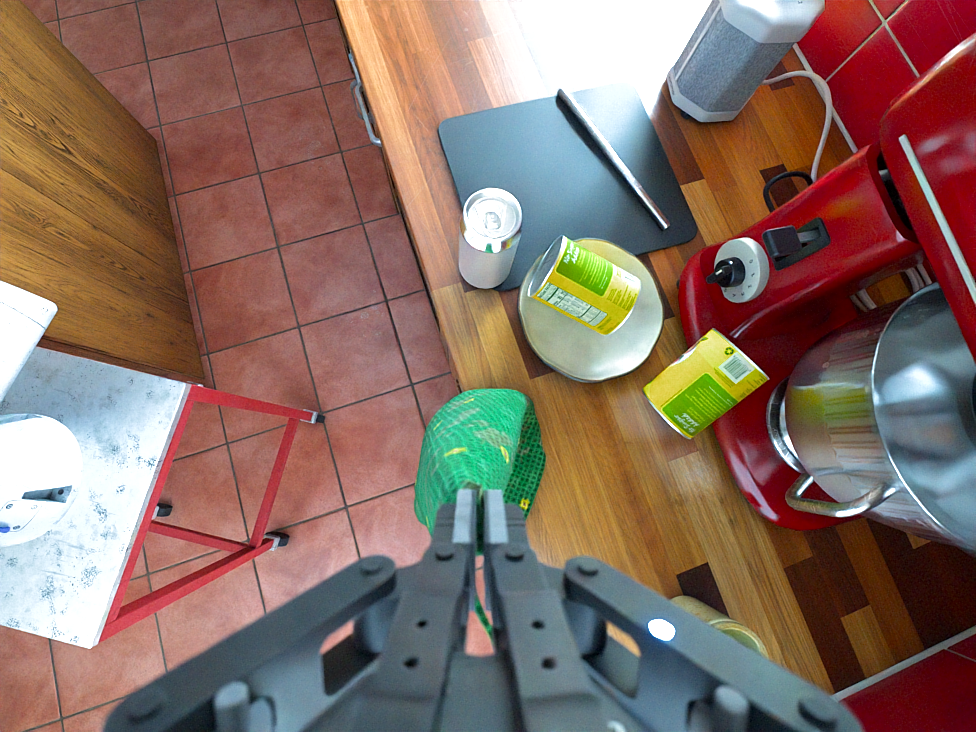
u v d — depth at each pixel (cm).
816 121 61.7
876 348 32.1
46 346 88.1
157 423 66.9
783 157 60.1
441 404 141.4
